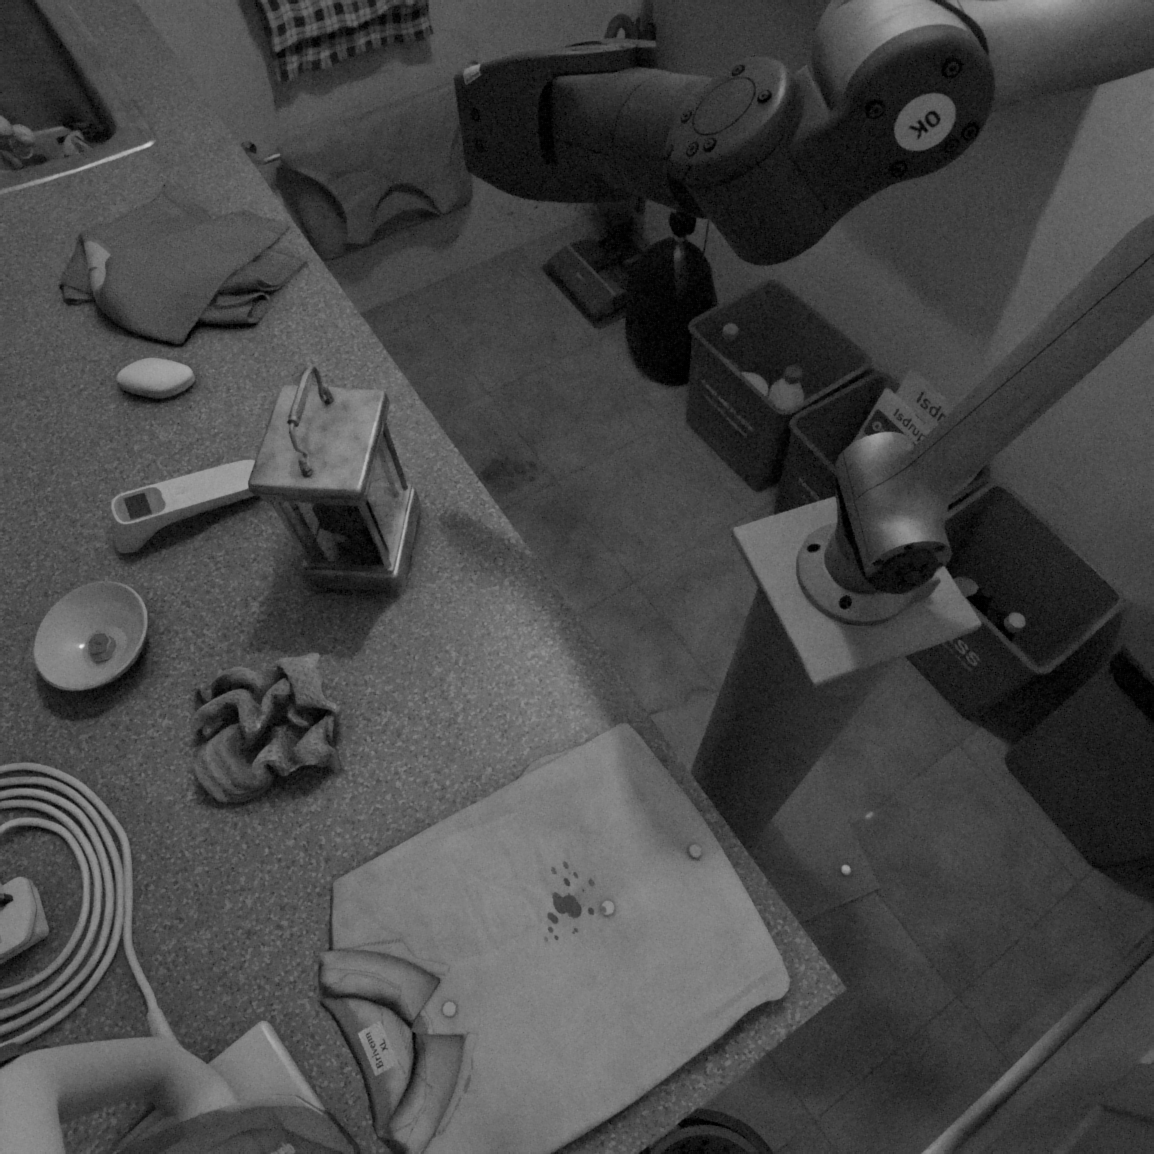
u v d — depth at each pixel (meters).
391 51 1.686
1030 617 1.624
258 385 0.821
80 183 1.000
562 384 2.049
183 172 1.009
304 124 1.699
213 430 0.791
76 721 0.640
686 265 1.796
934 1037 1.326
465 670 0.667
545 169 0.484
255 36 1.509
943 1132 1.254
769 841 1.476
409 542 0.707
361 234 1.877
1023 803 1.528
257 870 0.586
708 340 1.815
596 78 0.436
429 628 0.686
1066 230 1.188
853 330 1.708
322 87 1.660
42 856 0.585
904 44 0.302
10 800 0.601
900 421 1.653
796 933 0.570
